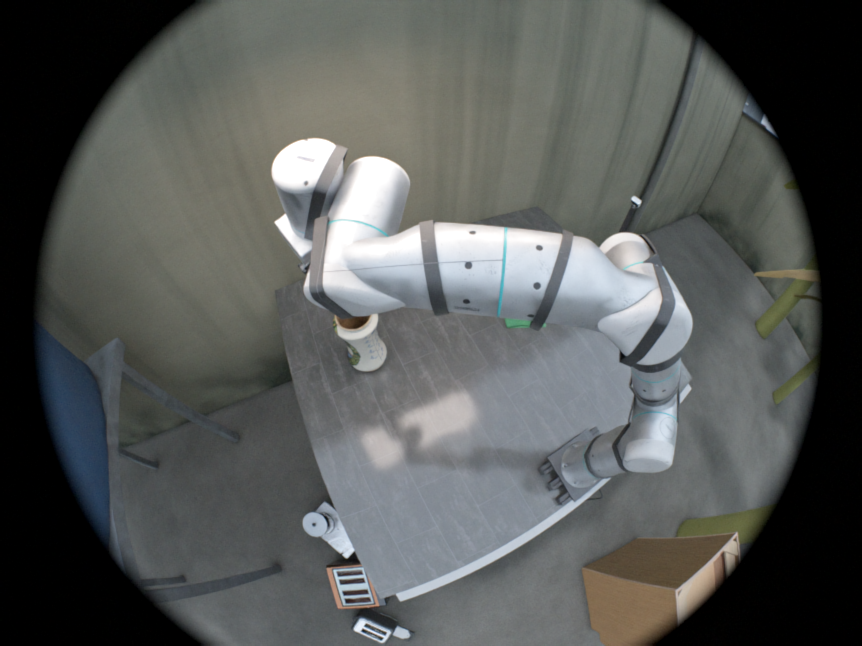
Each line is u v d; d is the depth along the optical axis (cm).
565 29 76.2
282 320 115.2
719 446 146.4
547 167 147.9
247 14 38.9
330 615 103.2
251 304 129.2
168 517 121.5
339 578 107.0
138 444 149.5
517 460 84.1
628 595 70.3
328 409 94.2
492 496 77.9
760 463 123.5
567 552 125.5
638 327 25.7
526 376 101.0
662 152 173.2
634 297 25.9
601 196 193.8
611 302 26.4
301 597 108.4
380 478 81.5
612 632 68.5
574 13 68.3
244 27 42.2
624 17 68.7
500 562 126.6
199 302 110.6
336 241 32.4
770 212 207.6
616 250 33.6
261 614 94.8
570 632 89.3
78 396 42.7
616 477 150.1
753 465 125.3
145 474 136.4
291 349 107.4
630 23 71.9
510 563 125.7
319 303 33.2
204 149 67.1
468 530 71.9
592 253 26.7
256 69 56.3
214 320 122.9
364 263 31.2
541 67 92.9
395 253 30.5
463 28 70.2
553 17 70.2
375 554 67.2
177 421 161.1
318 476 157.2
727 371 185.8
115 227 61.4
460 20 66.9
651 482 143.4
